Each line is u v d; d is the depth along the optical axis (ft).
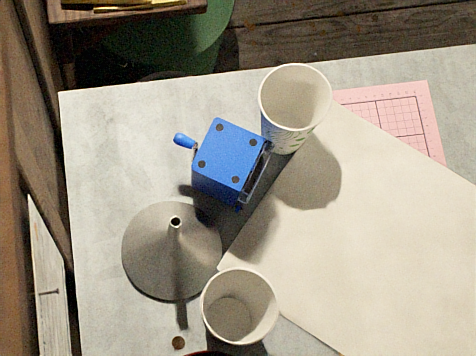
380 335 2.691
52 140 2.875
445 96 2.931
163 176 2.902
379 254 2.773
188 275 2.690
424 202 2.815
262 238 2.817
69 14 2.918
